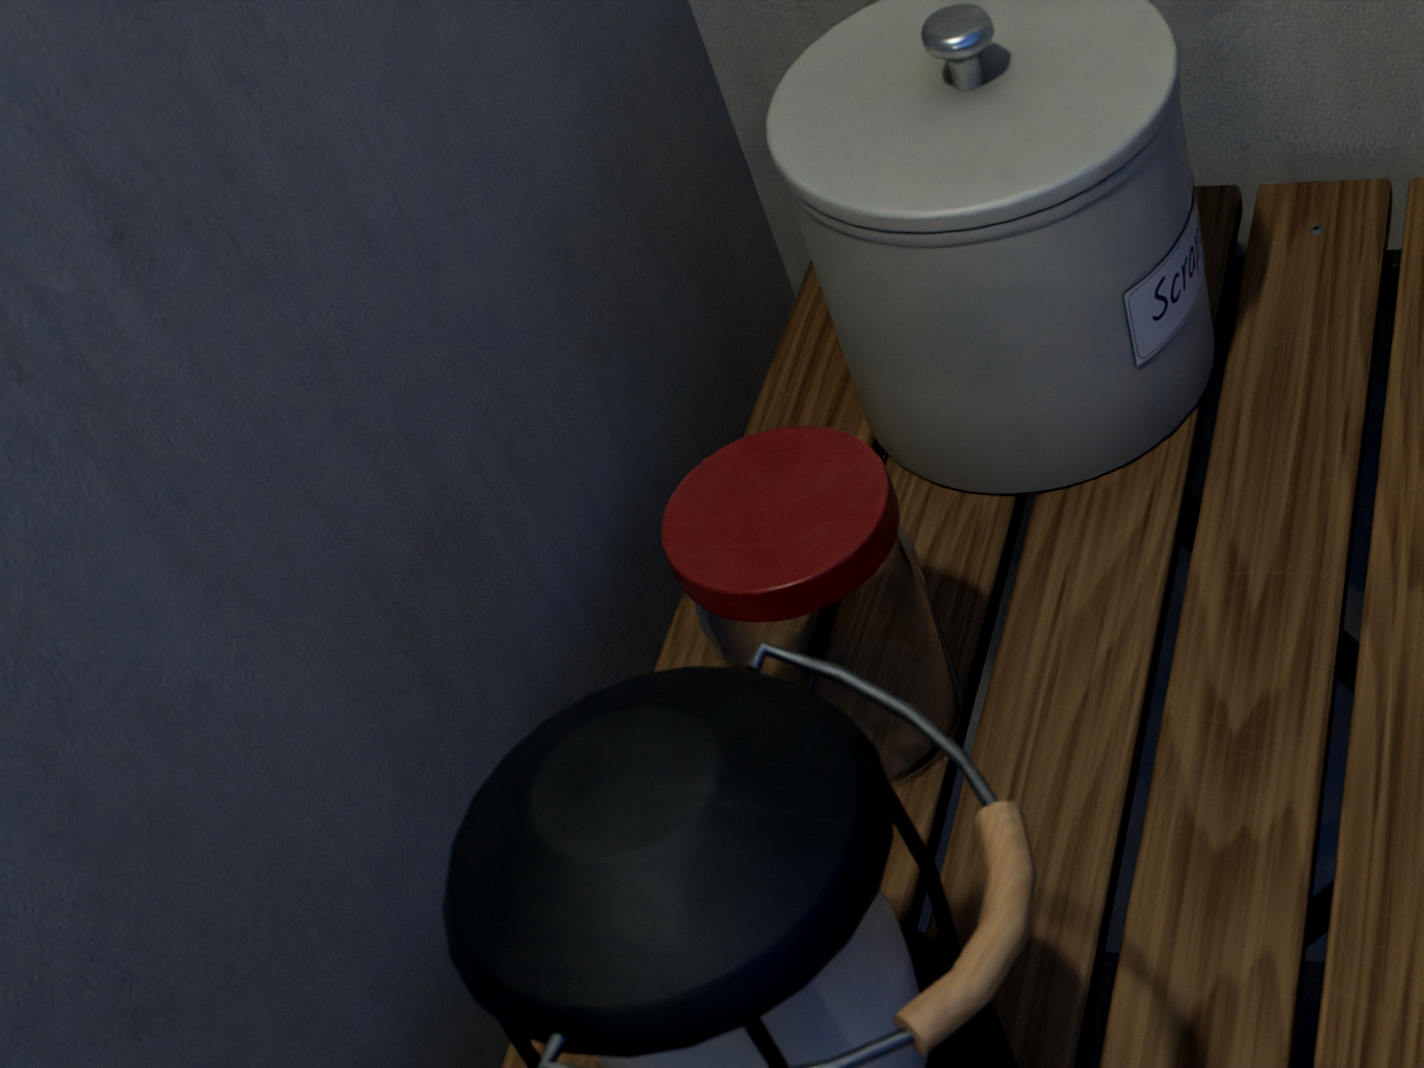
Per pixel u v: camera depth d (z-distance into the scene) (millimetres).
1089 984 594
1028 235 632
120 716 517
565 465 747
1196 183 878
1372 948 584
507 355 703
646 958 399
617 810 406
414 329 644
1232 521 701
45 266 485
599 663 781
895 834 638
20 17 474
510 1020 411
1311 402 732
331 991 613
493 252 691
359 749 623
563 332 742
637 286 801
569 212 743
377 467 627
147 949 530
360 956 628
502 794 427
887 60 678
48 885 494
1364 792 619
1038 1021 586
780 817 412
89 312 500
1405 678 644
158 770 532
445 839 674
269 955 582
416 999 660
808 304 817
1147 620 678
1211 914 600
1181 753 640
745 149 899
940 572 709
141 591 523
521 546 717
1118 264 659
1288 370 745
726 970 400
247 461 564
